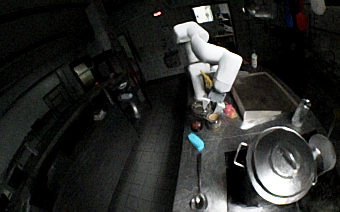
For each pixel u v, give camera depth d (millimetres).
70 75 2882
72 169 782
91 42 3336
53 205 417
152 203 1095
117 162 1430
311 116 359
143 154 1802
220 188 393
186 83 3295
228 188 377
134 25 2852
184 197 416
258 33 2198
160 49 3260
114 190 1208
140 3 2373
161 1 1005
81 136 1201
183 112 2337
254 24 2078
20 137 1153
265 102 685
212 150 571
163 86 3628
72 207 580
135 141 2105
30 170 351
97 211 822
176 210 372
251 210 247
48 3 646
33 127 1428
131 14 2621
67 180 680
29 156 1271
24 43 886
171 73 3729
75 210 590
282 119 494
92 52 3623
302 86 1238
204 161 537
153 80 4032
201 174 485
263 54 2532
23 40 794
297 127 391
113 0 2010
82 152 961
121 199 1202
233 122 660
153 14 2539
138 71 3879
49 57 1875
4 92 774
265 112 554
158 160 1629
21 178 275
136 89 2295
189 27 468
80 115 2588
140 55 3492
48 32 1388
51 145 574
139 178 1450
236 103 766
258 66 1083
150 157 1715
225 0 1912
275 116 538
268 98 700
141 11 2541
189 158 582
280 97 646
